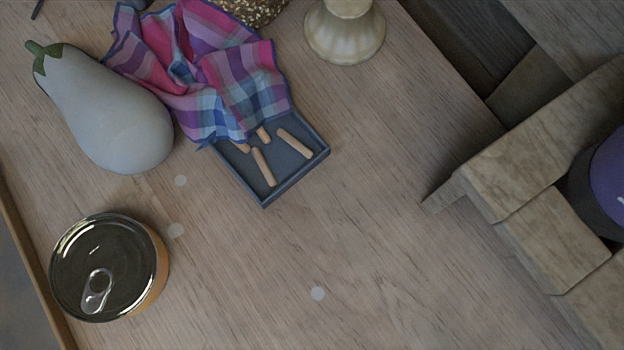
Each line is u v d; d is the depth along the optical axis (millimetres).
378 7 462
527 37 413
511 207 247
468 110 442
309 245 411
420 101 444
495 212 247
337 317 396
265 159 428
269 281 404
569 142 255
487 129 437
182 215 418
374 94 447
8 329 376
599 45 281
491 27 447
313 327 394
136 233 380
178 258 409
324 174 427
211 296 401
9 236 394
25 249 397
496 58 468
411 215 417
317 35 447
